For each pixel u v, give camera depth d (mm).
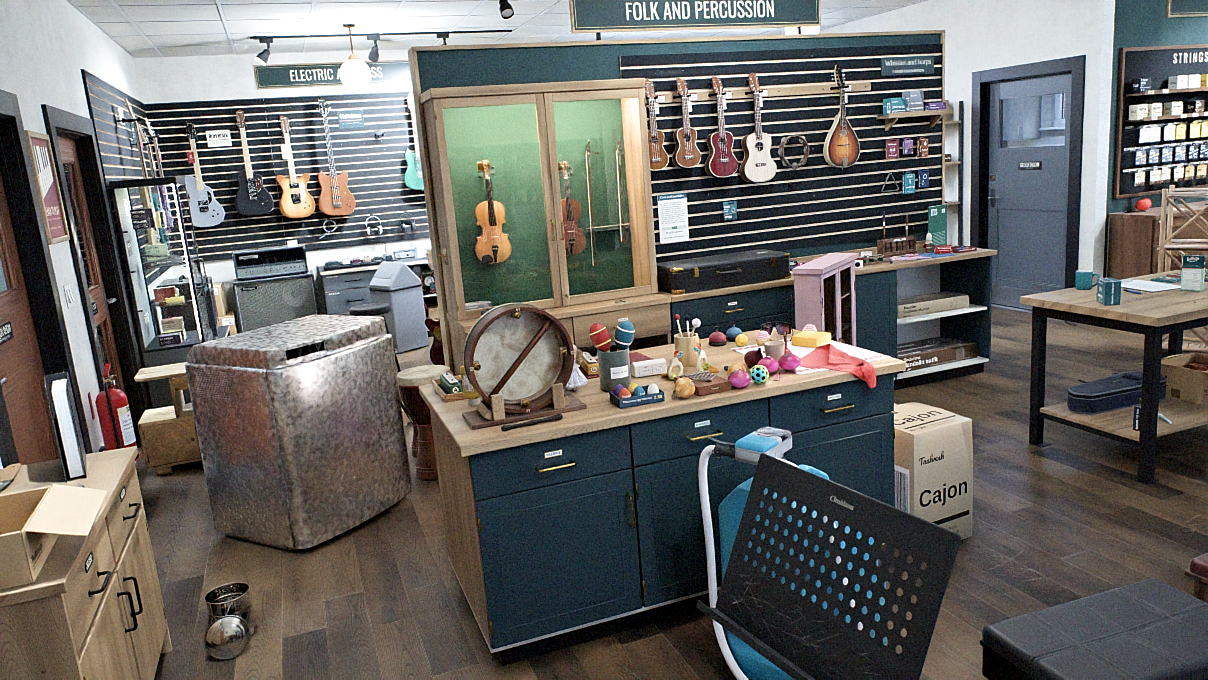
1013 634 2058
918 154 5851
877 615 2743
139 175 6985
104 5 5569
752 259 5055
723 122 5238
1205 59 6963
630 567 2945
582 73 4995
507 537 2762
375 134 8525
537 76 4904
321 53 8384
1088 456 4302
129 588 2678
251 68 8186
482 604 2854
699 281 4941
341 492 3988
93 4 5514
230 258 8380
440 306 4977
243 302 8123
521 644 2866
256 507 3953
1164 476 3996
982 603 3058
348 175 8644
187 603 3525
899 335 6118
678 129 5157
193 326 6646
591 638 3017
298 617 3341
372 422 4143
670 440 2918
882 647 1385
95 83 5740
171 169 8069
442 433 3160
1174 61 6844
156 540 4185
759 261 5074
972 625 2928
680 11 5204
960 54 7906
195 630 3305
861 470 3237
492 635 2800
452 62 4722
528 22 7596
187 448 5161
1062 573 3216
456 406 3064
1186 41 6884
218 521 4127
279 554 3918
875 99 5723
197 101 8051
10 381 3500
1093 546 3399
